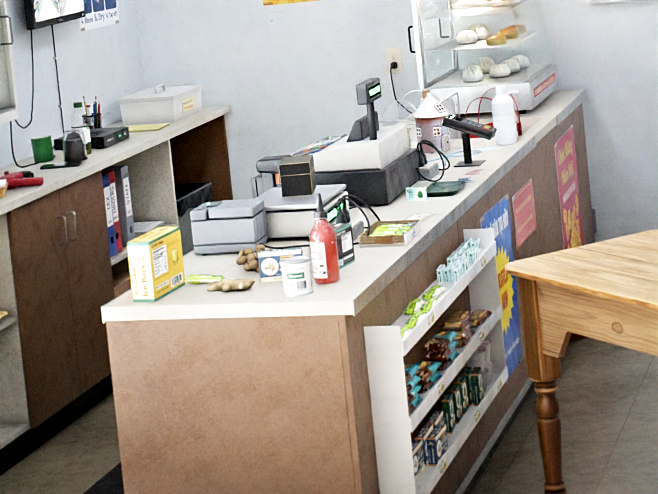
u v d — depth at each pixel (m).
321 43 8.375
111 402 7.074
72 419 6.858
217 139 8.529
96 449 6.494
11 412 6.478
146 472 4.612
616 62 8.004
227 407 4.534
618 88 8.012
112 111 8.270
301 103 8.429
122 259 7.325
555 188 7.129
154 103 8.093
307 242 5.160
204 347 4.536
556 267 5.136
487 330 5.413
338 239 4.770
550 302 5.105
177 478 4.589
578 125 7.727
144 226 7.764
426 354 5.115
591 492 5.569
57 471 6.289
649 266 5.035
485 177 5.920
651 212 8.021
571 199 7.434
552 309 5.101
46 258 6.640
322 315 4.442
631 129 8.012
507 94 6.644
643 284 4.838
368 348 4.560
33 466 6.371
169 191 7.882
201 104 8.568
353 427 4.445
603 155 8.057
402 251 4.915
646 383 6.630
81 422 6.846
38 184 6.617
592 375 6.798
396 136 5.804
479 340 5.304
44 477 6.237
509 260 6.230
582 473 5.746
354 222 5.176
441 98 7.012
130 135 7.793
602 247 5.333
